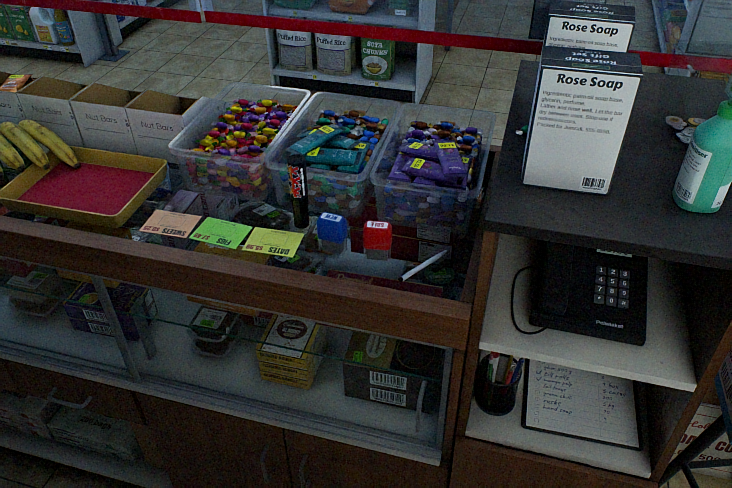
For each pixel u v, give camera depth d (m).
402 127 3.587
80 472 1.955
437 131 1.336
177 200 1.405
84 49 4.229
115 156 1.374
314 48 3.894
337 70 3.794
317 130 1.255
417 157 1.226
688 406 1.020
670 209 0.893
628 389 1.291
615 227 0.863
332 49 3.720
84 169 1.378
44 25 4.175
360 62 3.968
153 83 4.070
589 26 0.960
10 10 4.178
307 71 3.876
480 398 1.281
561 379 1.313
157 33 4.730
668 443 1.089
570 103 0.845
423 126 1.338
